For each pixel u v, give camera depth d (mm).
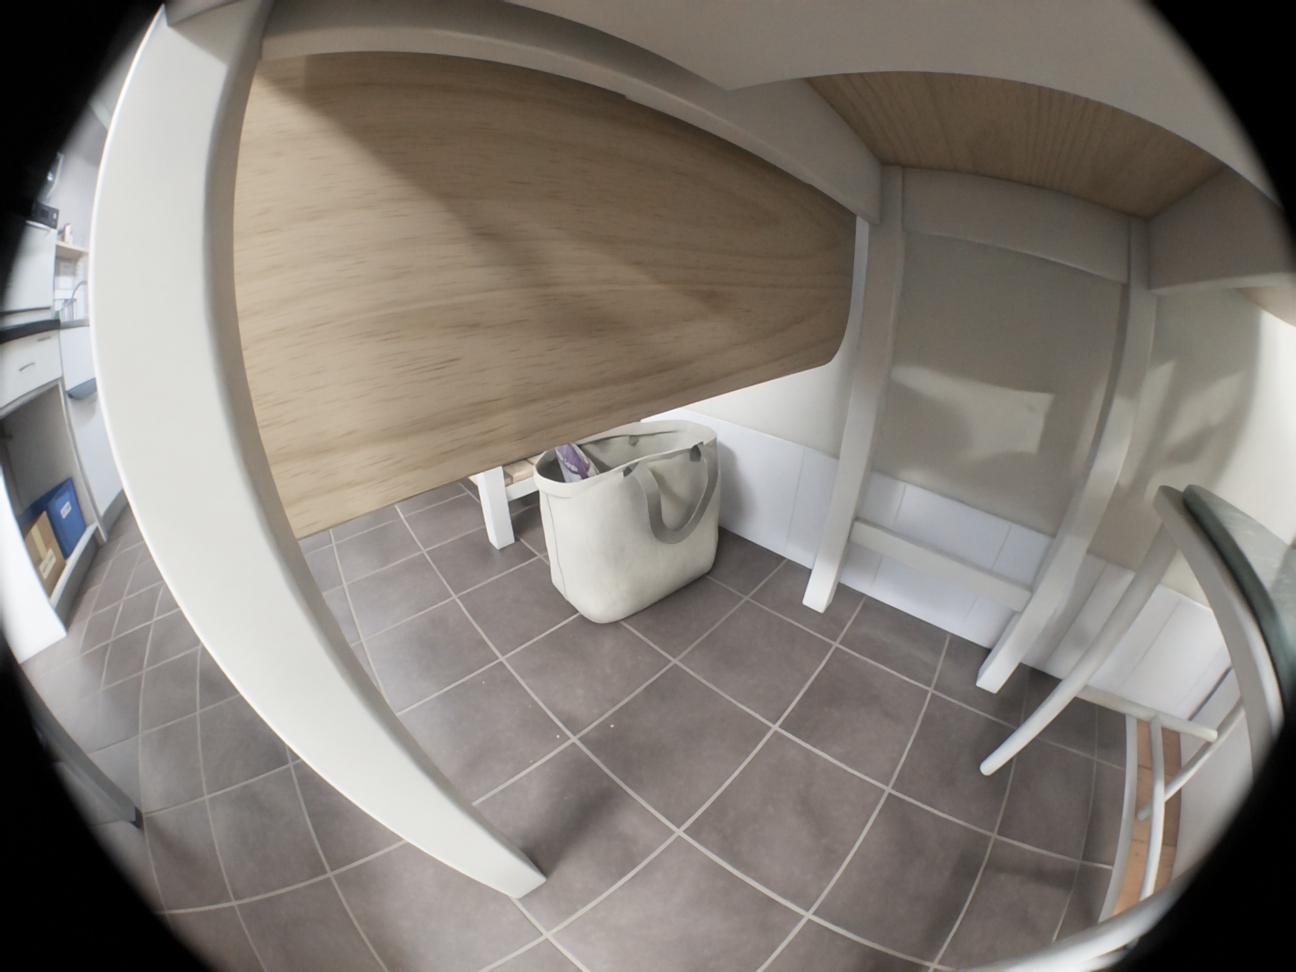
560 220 213
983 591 475
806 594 705
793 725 489
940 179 361
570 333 247
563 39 109
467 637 619
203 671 377
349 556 772
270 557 83
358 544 816
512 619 669
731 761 444
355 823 285
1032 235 305
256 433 93
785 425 768
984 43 54
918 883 238
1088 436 381
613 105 202
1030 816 254
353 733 112
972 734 414
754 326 397
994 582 460
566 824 357
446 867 274
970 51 62
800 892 268
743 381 412
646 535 633
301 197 109
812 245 441
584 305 247
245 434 78
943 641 596
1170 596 270
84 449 416
